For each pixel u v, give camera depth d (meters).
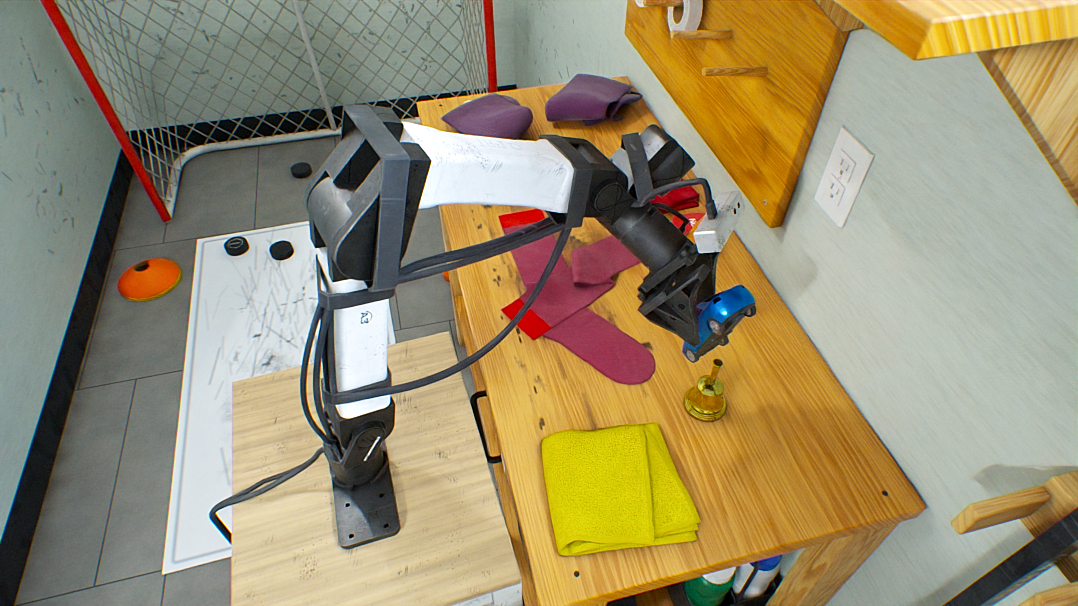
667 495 0.814
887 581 0.940
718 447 0.878
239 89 2.622
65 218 2.039
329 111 2.675
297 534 0.775
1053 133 0.407
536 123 1.412
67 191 2.082
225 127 2.714
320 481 0.821
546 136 0.671
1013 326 0.661
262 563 0.752
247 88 2.627
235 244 2.285
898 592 0.920
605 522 0.785
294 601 0.724
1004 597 0.680
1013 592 0.724
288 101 2.706
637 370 0.960
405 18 2.588
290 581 0.739
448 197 0.587
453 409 0.895
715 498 0.828
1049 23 0.316
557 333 1.007
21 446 1.632
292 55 2.580
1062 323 0.610
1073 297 0.595
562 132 1.389
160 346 2.014
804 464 0.862
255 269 2.238
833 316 0.947
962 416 0.747
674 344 0.998
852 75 0.819
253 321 2.079
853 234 0.871
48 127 2.044
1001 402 0.692
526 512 0.814
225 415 1.842
